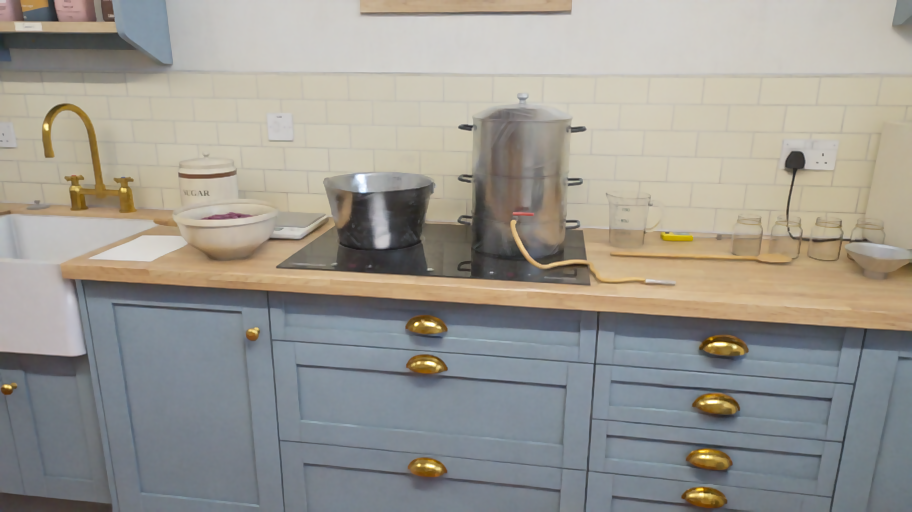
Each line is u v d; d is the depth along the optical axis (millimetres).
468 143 1957
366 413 1623
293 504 1730
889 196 1668
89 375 1757
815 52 1747
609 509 1577
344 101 1984
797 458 1470
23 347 1707
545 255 1641
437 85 1924
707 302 1355
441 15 1875
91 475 1864
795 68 1765
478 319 1502
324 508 1727
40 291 1646
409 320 1521
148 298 1623
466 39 1883
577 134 1898
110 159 2168
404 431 1611
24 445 1862
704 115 1827
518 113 1552
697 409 1476
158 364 1684
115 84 2090
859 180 1810
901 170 1619
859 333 1362
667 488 1536
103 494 1866
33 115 2169
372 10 1884
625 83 1837
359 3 1904
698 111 1827
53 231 2128
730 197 1878
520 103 1634
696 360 1436
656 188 1904
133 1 1847
